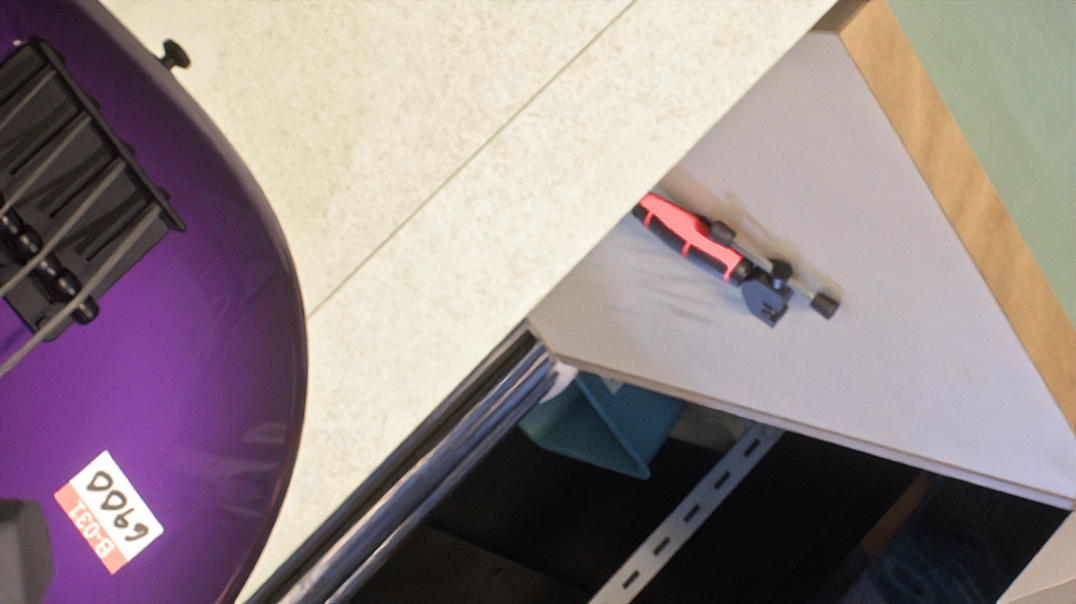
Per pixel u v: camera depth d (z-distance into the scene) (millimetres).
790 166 1221
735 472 2667
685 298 1438
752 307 1341
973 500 2593
